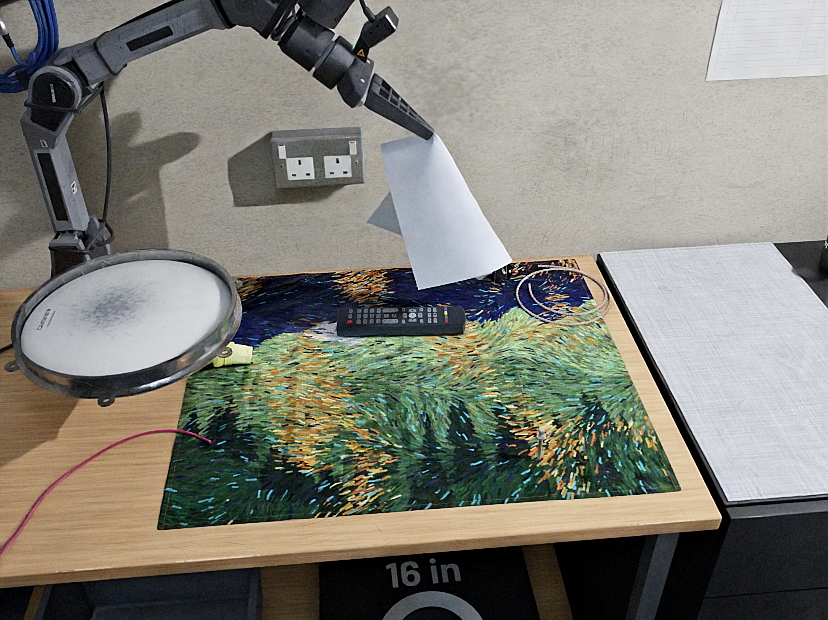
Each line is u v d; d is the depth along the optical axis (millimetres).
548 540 969
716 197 1428
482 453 1061
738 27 1244
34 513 992
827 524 999
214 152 1293
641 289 1358
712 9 1225
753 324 1276
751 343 1238
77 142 1263
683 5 1217
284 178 1286
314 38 988
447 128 1304
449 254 1127
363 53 1006
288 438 1087
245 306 1335
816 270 1399
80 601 1594
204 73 1215
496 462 1048
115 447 1080
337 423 1110
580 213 1423
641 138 1345
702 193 1420
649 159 1370
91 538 960
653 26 1233
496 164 1351
